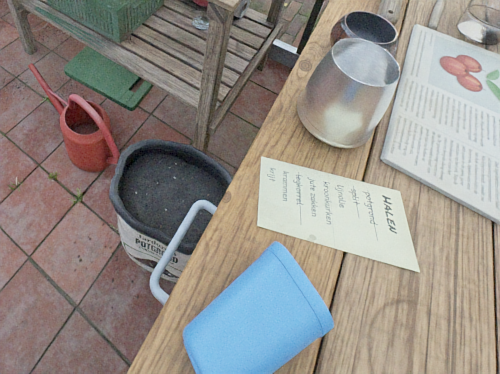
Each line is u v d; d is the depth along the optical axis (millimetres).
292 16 1962
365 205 364
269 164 395
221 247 331
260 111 1475
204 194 906
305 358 275
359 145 398
